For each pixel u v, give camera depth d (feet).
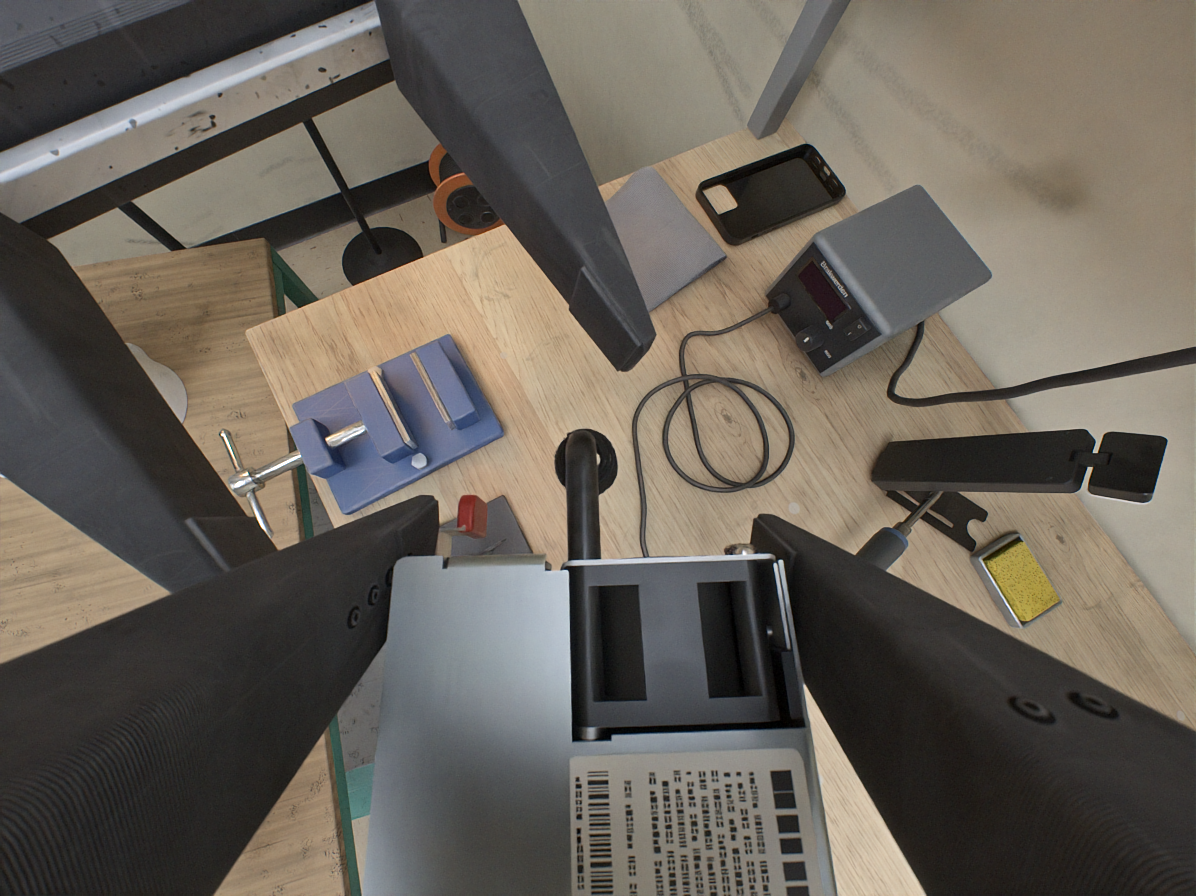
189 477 0.281
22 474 0.232
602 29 2.518
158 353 1.914
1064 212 1.216
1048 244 1.278
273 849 1.546
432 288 1.402
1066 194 1.196
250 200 3.933
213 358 1.932
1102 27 1.010
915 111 1.408
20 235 0.291
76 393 0.243
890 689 0.188
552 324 1.414
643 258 1.458
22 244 0.286
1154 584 1.440
